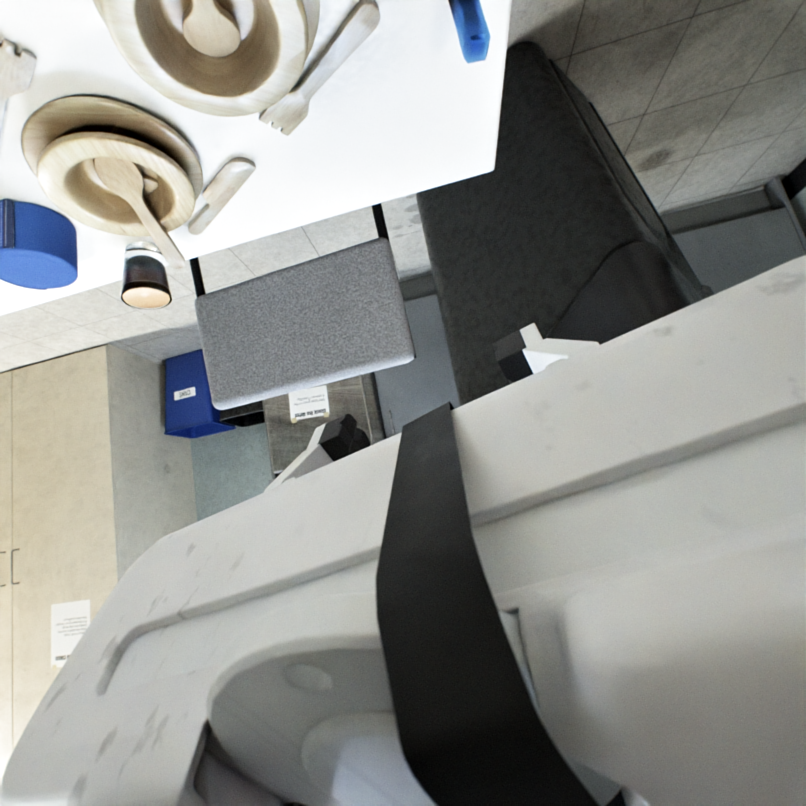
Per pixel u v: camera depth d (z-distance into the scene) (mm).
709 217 1967
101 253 480
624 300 837
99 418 2200
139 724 76
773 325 69
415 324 2074
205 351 926
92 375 2253
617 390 77
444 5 296
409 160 430
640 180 1743
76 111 309
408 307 2095
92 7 261
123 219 394
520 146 1049
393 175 446
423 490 69
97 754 77
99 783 72
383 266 840
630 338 87
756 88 1381
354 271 853
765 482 53
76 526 2120
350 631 51
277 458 2046
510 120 1075
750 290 78
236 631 87
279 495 118
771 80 1359
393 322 833
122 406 2297
